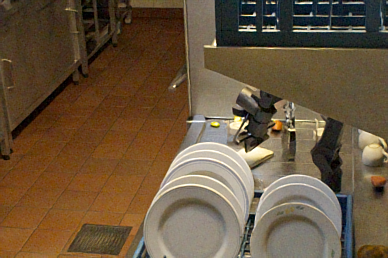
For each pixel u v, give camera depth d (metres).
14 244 3.555
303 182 1.788
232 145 2.441
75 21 5.414
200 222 1.713
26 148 4.572
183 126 4.781
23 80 4.576
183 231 1.723
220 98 2.616
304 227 1.669
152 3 7.263
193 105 2.648
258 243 1.684
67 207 3.863
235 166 1.856
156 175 4.155
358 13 1.431
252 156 2.326
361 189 2.088
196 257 1.721
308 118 2.580
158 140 4.596
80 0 5.523
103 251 3.458
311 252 1.667
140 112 5.036
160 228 1.731
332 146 2.060
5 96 4.327
